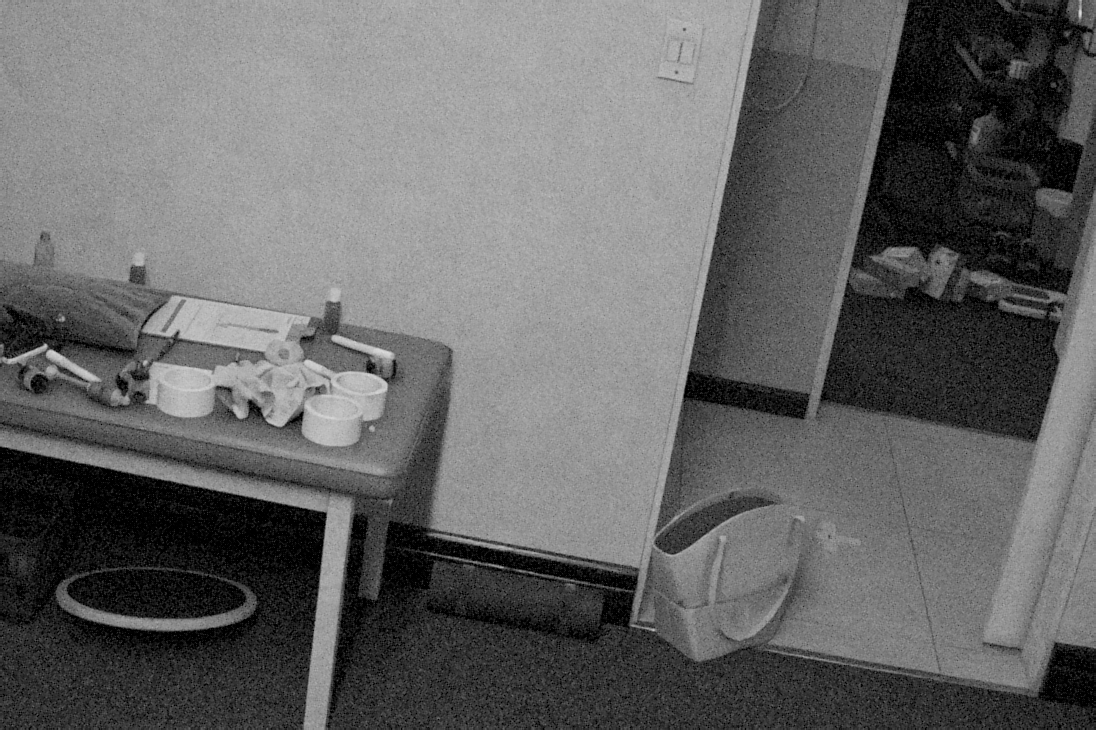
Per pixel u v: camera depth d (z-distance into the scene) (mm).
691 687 3477
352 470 2834
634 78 3265
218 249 3462
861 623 3843
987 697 3618
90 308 3096
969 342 5817
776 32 4543
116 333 3064
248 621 3429
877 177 6929
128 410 2863
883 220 6787
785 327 4836
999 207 7473
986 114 8819
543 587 3550
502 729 3228
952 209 7489
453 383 3522
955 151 7869
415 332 3489
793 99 4603
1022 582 3757
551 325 3458
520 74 3281
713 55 3235
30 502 3681
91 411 2852
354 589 3621
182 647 3297
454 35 3265
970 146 7964
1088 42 7419
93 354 3052
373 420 2992
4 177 3446
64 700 3059
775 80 4589
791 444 4736
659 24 3223
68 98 3374
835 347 5539
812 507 4378
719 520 3615
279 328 3304
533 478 3582
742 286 4804
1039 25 7570
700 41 3222
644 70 3258
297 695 3215
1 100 3388
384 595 3619
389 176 3377
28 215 3472
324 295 3478
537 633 3579
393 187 3384
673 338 3445
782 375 4888
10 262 3405
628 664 3522
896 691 3586
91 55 3339
